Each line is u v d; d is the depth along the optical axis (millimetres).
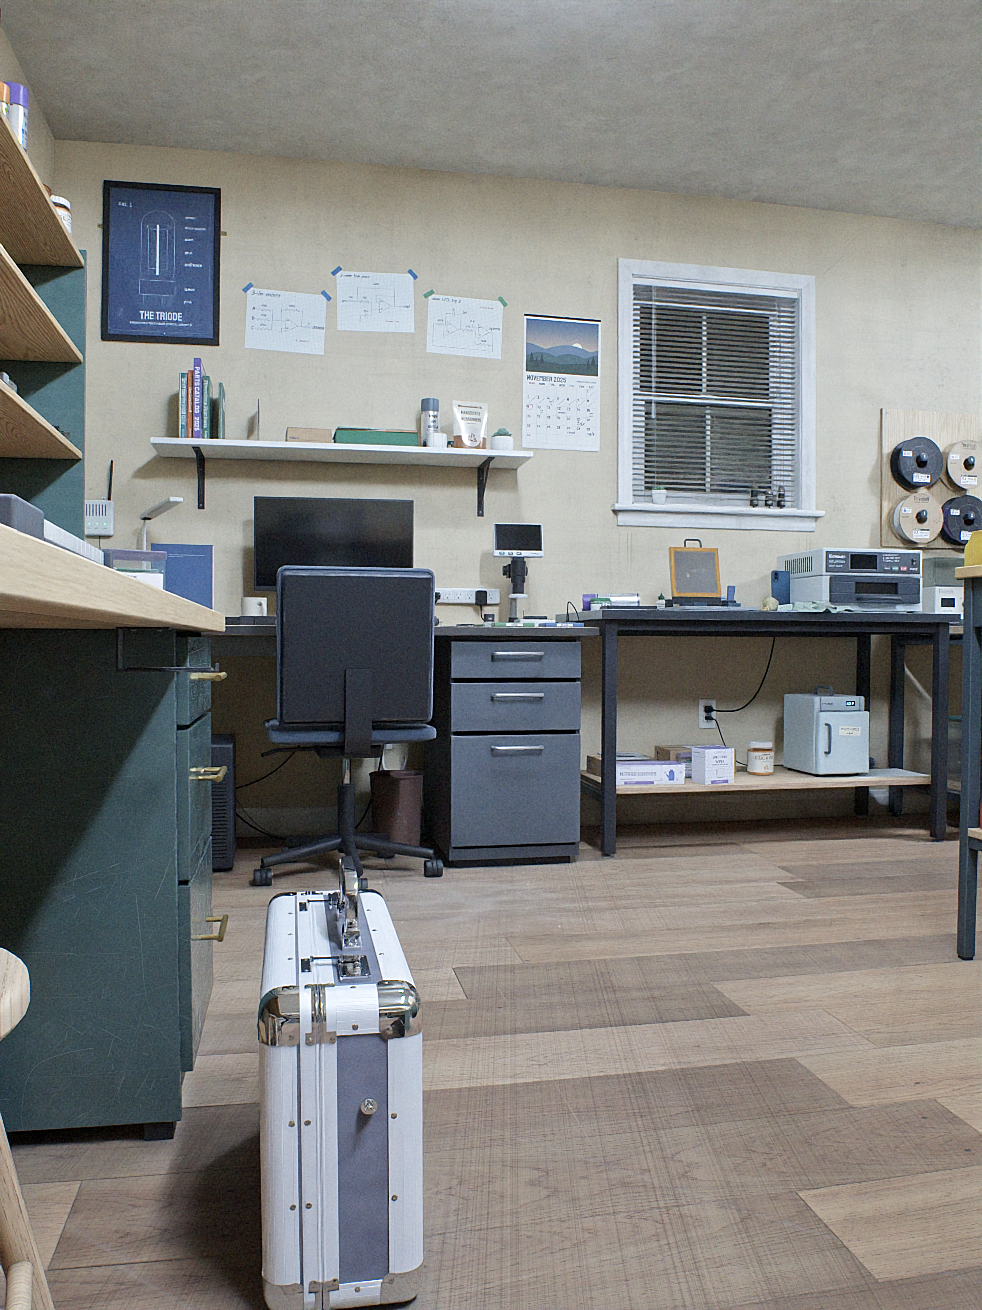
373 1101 981
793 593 3712
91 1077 1323
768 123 3266
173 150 3438
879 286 3982
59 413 2628
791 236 3901
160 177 3432
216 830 2960
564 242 3721
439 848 3349
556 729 3061
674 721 3848
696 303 3850
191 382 3269
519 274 3690
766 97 3104
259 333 3511
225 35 2782
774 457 3992
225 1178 1257
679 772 3333
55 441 2403
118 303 3406
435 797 3313
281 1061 968
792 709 3668
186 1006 1363
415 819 3325
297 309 3535
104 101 3122
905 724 4046
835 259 3941
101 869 1321
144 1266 1069
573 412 3740
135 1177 1254
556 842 3069
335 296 3561
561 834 3071
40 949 1307
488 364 3675
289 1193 972
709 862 3138
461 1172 1279
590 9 2668
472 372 3664
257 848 3332
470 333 3659
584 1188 1240
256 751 3543
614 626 3187
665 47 2843
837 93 3070
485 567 3690
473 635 2982
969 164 3512
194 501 3482
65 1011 1315
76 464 2640
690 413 3861
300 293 3535
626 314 3762
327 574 2635
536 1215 1180
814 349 3913
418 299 3619
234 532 3511
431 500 3645
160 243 3428
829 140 3370
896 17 2671
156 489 3455
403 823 3298
